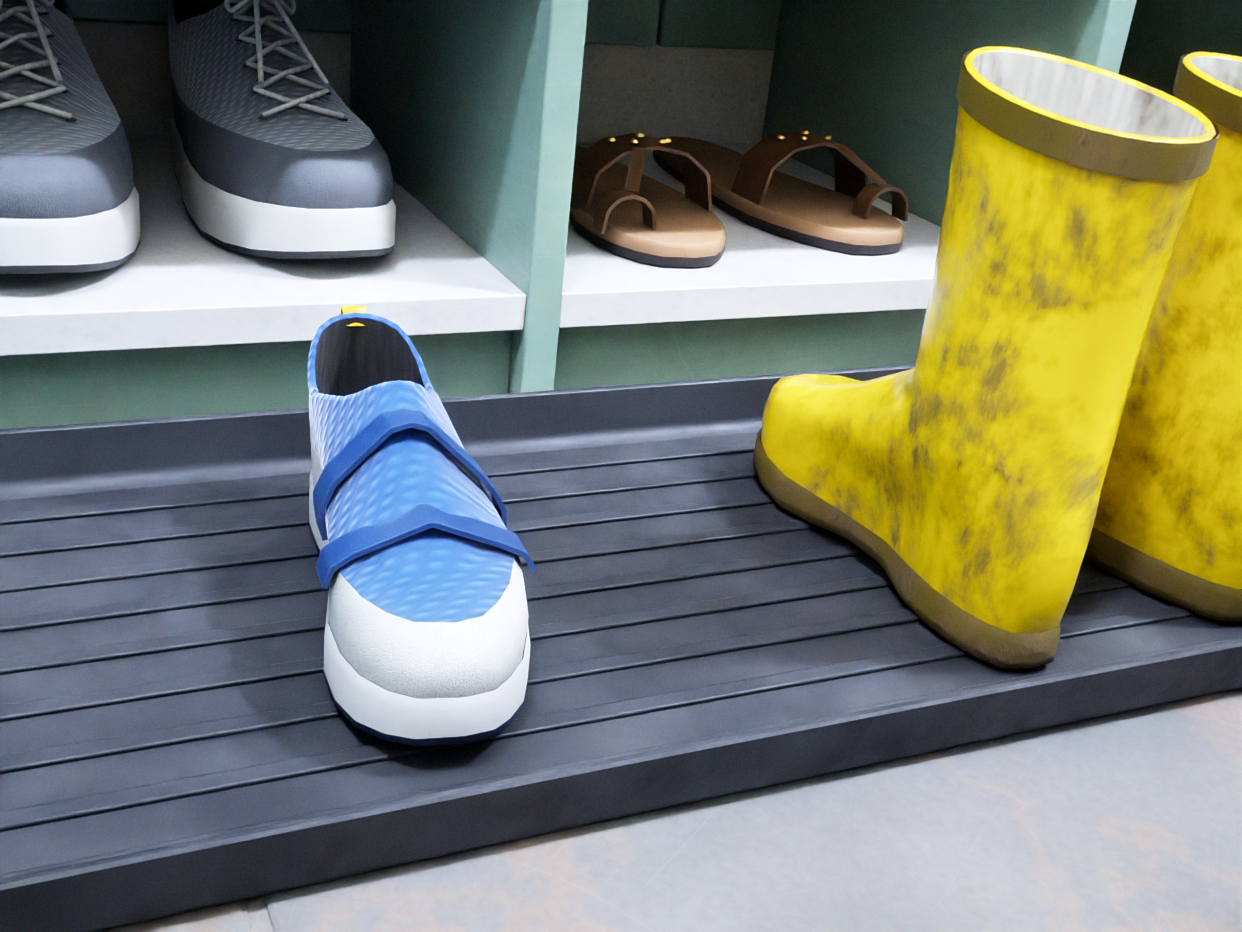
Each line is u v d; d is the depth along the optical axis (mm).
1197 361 578
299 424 653
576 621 553
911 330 853
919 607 581
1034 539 528
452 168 801
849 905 430
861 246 846
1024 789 494
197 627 525
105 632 516
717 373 806
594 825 452
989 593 546
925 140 945
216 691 490
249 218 702
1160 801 496
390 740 457
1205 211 565
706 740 448
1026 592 536
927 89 939
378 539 481
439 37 801
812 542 641
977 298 515
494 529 504
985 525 537
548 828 438
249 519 606
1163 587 618
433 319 700
